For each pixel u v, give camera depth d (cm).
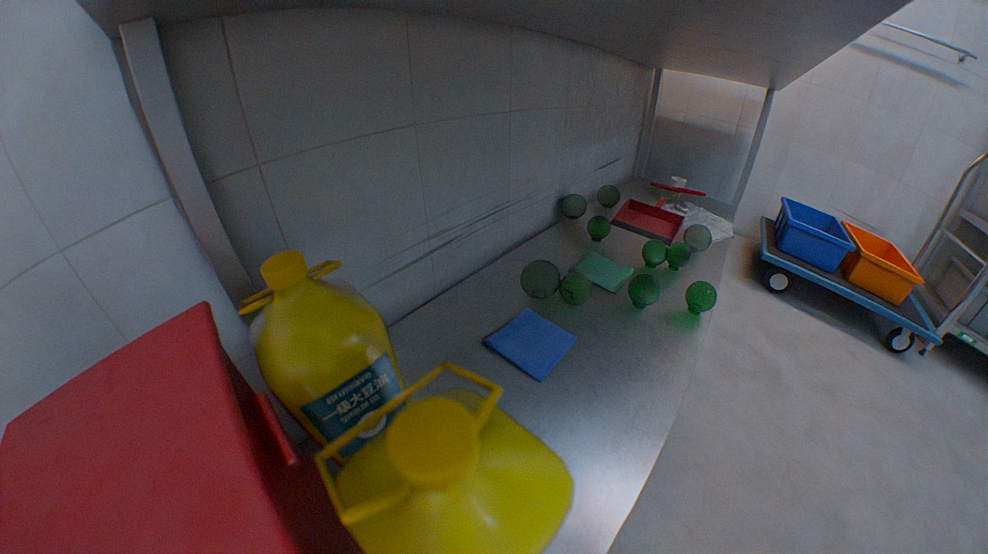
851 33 18.0
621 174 153.4
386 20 40.4
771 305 101.7
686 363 57.7
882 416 56.4
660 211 113.0
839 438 55.2
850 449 52.0
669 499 52.7
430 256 73.5
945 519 27.6
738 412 67.2
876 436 52.3
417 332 66.1
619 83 110.9
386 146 52.3
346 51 38.7
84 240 21.7
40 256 17.4
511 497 16.8
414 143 56.5
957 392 53.1
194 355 23.0
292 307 28.7
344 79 40.8
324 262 39.3
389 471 16.9
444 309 72.2
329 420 32.0
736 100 121.5
